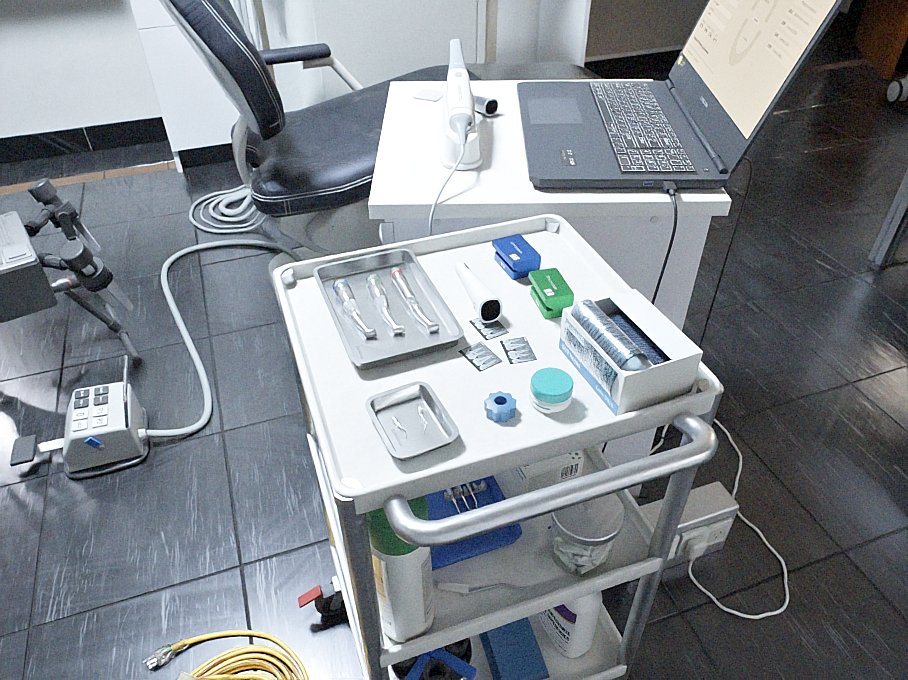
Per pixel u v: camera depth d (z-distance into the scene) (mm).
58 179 2811
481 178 1044
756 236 2426
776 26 966
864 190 2682
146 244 2419
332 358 758
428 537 563
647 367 661
